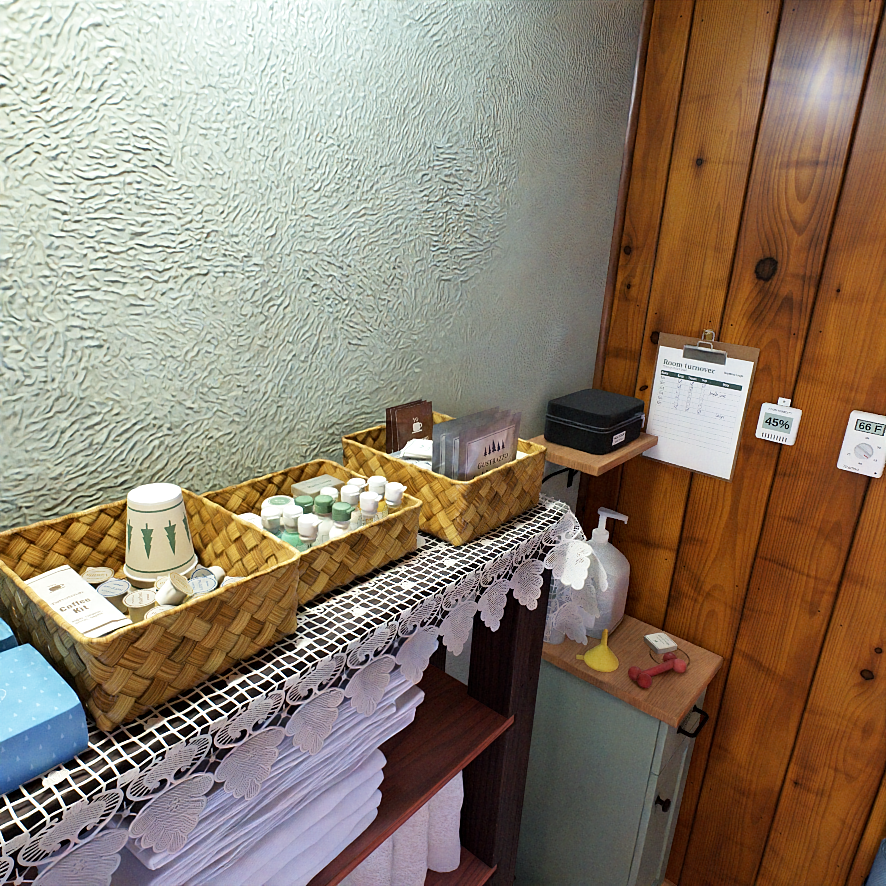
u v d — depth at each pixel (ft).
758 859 5.682
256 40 2.643
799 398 4.710
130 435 2.655
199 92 2.525
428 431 3.746
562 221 4.677
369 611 2.477
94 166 2.310
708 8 4.554
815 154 4.339
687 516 5.434
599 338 5.533
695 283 4.998
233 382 2.956
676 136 4.864
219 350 2.862
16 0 2.032
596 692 5.155
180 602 2.425
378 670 2.799
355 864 2.848
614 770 5.204
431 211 3.643
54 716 1.704
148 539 2.408
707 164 4.768
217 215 2.703
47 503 2.476
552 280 4.773
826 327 4.509
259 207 2.838
